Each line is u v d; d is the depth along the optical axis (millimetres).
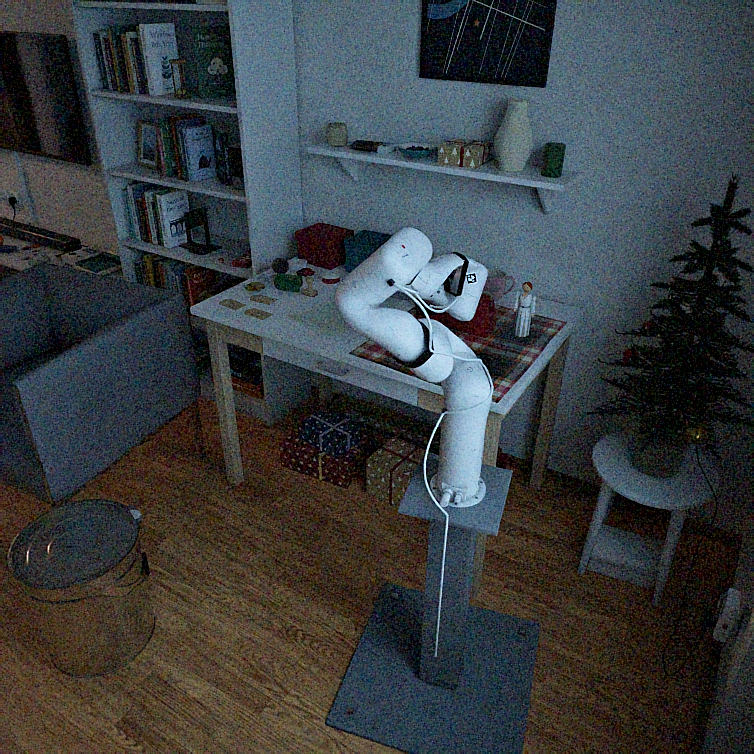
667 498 1831
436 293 1530
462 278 1479
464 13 1959
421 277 1379
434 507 1431
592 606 2023
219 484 2501
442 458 1415
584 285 2140
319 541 2249
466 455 1378
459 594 1577
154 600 2025
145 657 1852
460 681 1783
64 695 1751
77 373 1915
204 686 1778
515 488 2500
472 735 1654
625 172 1926
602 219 2019
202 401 3002
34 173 3487
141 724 1684
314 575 2118
